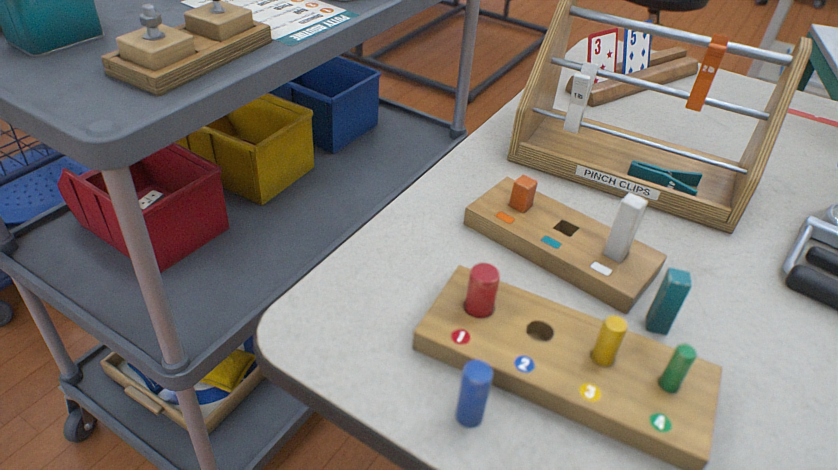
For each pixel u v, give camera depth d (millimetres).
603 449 485
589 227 659
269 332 557
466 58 1183
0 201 1558
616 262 619
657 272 632
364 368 532
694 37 714
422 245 659
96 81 672
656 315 566
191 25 730
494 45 2903
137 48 651
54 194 1592
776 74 2111
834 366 561
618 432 484
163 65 661
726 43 678
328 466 1251
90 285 925
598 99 915
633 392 499
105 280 935
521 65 2751
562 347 531
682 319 596
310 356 539
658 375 513
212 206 985
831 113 943
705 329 588
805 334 590
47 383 1365
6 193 1579
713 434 500
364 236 665
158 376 805
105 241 999
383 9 849
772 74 2109
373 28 846
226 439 1118
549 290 617
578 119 744
